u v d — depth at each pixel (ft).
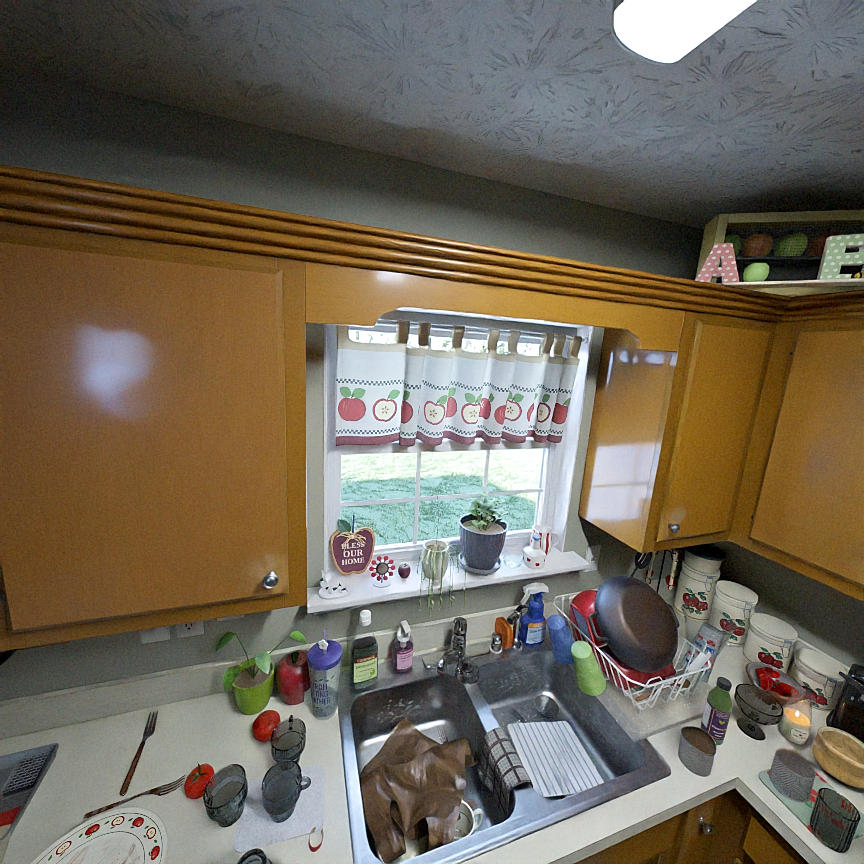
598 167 3.311
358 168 3.269
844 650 4.187
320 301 2.470
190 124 2.847
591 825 2.858
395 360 3.787
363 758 3.759
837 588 3.491
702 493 3.983
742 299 3.511
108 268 2.037
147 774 3.020
